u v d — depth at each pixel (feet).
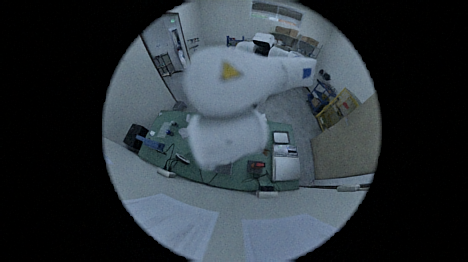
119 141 1.893
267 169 2.020
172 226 0.246
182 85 8.379
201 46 7.009
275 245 0.221
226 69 0.226
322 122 6.222
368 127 1.473
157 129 2.359
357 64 2.365
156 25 3.575
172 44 6.557
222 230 0.357
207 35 6.395
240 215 0.616
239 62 0.240
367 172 1.202
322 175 3.653
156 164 1.788
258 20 4.812
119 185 0.254
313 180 4.124
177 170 1.820
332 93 4.854
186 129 2.427
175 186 0.997
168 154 1.995
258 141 0.343
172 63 9.138
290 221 0.443
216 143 0.276
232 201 1.009
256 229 0.390
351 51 2.396
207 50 0.198
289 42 6.246
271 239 0.275
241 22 5.169
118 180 0.290
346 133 2.631
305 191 1.517
